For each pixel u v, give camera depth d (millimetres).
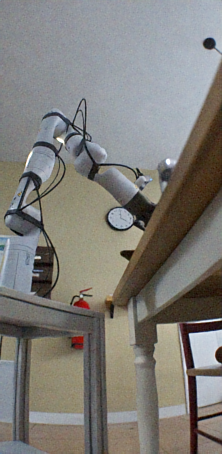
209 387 1799
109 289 2129
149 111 2362
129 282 663
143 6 1488
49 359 1725
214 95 228
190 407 725
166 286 523
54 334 626
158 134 2614
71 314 512
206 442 868
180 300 848
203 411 1543
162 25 1620
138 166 3037
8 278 577
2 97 2135
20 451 412
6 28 1570
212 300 860
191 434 668
